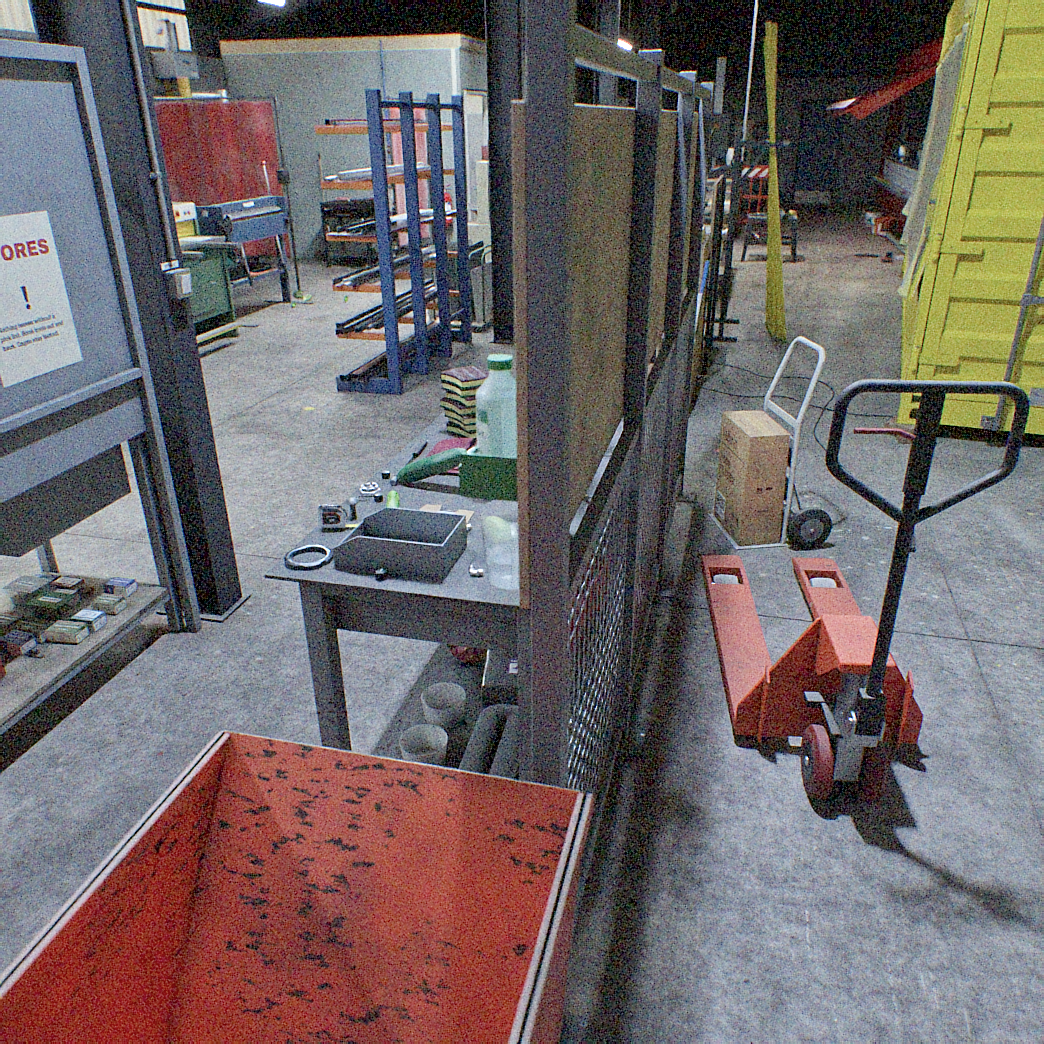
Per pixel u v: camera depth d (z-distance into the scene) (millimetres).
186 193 9426
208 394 5993
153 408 2834
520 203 1058
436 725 2332
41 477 2439
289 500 4308
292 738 2646
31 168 2303
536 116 1011
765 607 3333
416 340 6216
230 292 7397
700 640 3126
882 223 13510
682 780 2466
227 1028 1349
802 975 1904
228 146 9091
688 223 3588
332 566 1759
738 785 2446
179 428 3048
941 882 2132
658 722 2703
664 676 2926
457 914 1308
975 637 3132
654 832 2287
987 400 4839
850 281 9919
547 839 1300
